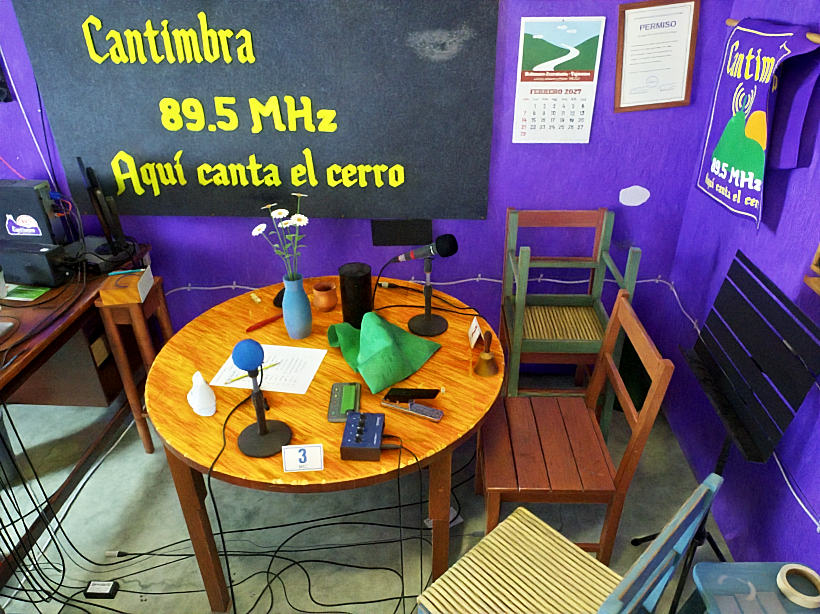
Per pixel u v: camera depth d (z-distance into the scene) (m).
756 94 1.758
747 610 1.364
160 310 2.296
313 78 2.281
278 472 1.353
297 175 2.474
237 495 2.268
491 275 2.680
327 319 1.945
